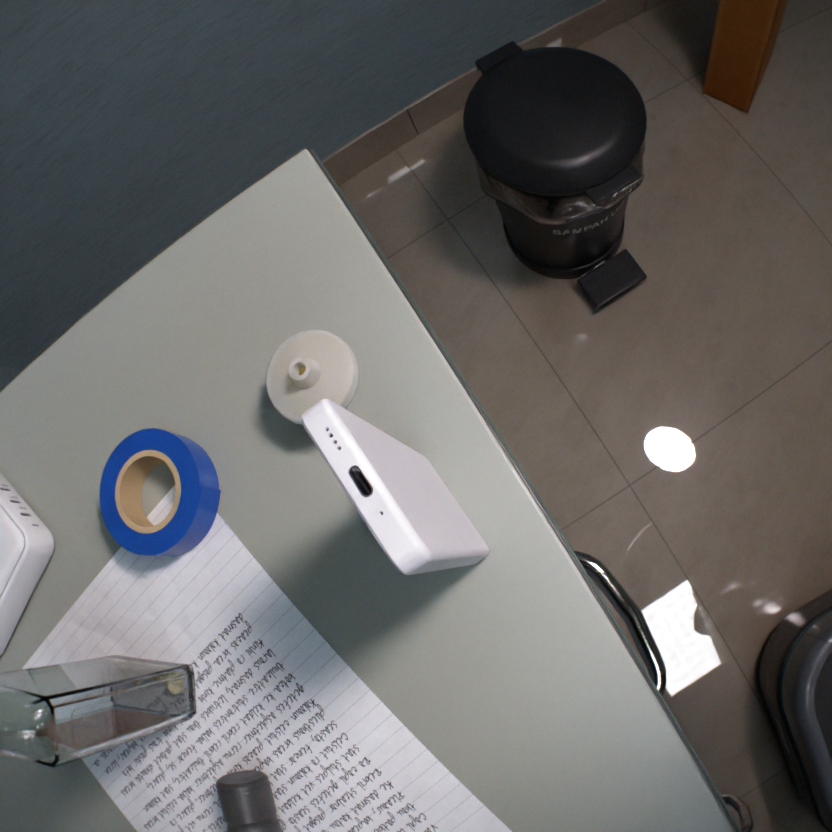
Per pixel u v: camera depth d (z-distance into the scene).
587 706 0.281
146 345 0.358
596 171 0.870
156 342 0.357
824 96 1.195
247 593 0.321
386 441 0.236
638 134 0.872
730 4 0.962
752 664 1.059
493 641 0.295
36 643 0.344
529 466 1.202
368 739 0.297
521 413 1.220
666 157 1.245
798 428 1.111
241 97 1.024
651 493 1.149
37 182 0.918
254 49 0.946
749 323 1.160
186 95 0.954
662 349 1.187
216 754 0.310
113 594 0.336
